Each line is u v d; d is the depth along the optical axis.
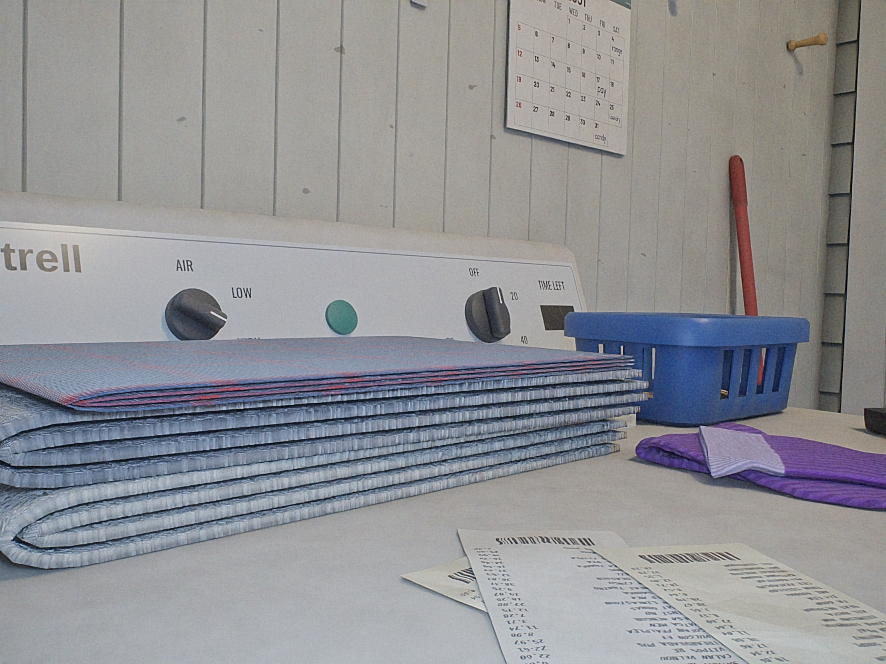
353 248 0.681
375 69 0.928
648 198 1.322
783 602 0.243
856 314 1.762
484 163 1.058
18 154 0.678
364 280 0.679
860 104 1.750
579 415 0.425
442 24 0.994
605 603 0.237
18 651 0.199
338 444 0.326
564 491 0.379
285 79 0.848
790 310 1.709
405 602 0.238
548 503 0.356
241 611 0.228
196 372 0.308
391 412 0.343
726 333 0.563
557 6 1.129
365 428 0.335
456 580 0.254
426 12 0.976
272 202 0.846
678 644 0.210
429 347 0.485
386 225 0.952
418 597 0.242
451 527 0.316
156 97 0.756
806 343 1.773
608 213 1.249
